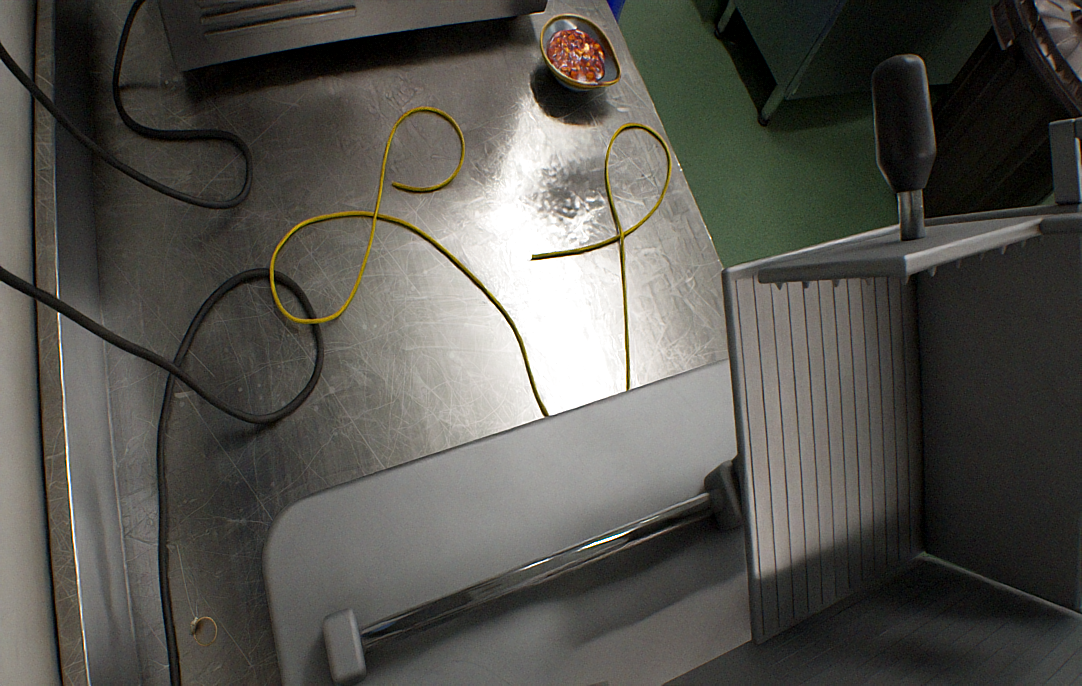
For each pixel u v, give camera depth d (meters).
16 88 0.500
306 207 0.651
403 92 0.719
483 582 0.460
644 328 0.671
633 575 0.505
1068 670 0.312
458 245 0.666
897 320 0.429
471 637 0.470
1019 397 0.368
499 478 0.512
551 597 0.489
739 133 2.039
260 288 0.614
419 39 0.749
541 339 0.646
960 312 0.400
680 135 1.988
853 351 0.418
